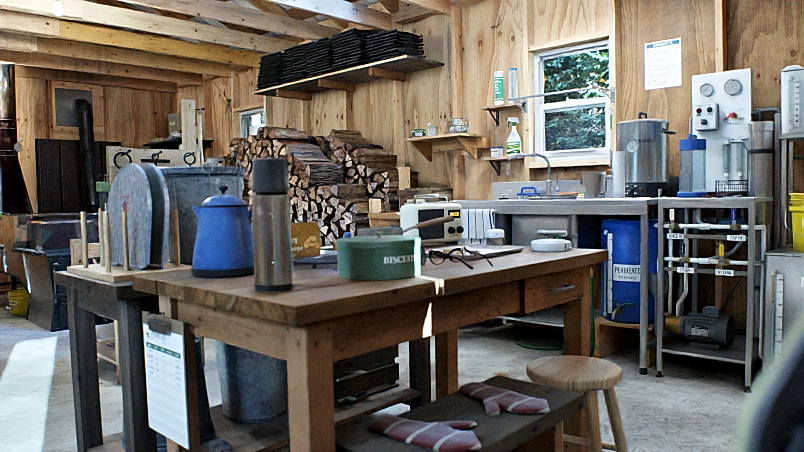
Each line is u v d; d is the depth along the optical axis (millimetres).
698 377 2995
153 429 1638
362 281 1335
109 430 2447
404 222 2178
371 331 1255
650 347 3123
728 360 2798
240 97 6741
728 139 3200
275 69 5569
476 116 4555
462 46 4607
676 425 2385
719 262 2803
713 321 2969
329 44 5021
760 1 3206
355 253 1357
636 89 3712
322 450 1147
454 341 2316
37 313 4624
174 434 1493
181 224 1976
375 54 4662
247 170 5250
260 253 1188
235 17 4626
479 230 3619
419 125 4949
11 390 2976
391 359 2489
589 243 3473
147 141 7431
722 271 2810
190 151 3291
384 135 5229
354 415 2184
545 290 1725
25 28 4617
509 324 4348
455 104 4575
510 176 4379
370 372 2386
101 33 5080
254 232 1196
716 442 2204
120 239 1828
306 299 1111
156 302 1650
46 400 2824
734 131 3194
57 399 2839
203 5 4428
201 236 1444
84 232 1798
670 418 2462
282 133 5004
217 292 1229
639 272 3225
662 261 2986
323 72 5168
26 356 3651
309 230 1819
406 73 5015
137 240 1743
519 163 4321
